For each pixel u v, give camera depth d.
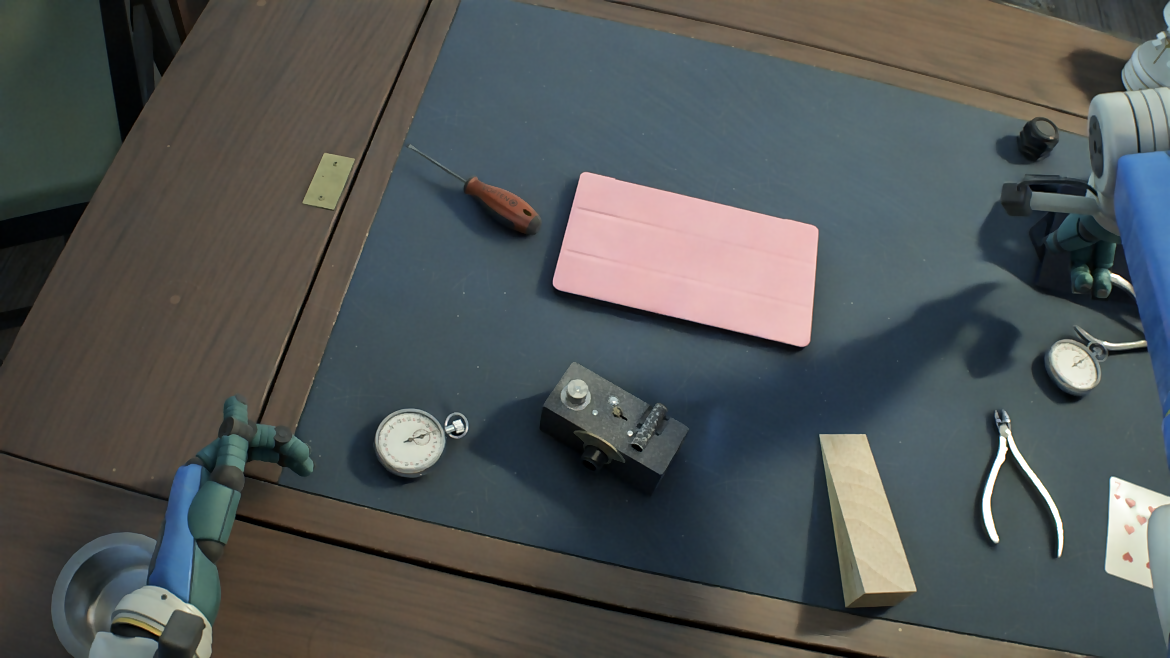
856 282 0.824
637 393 0.750
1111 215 0.619
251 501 0.677
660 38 0.959
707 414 0.746
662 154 0.878
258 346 0.742
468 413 0.728
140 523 0.659
